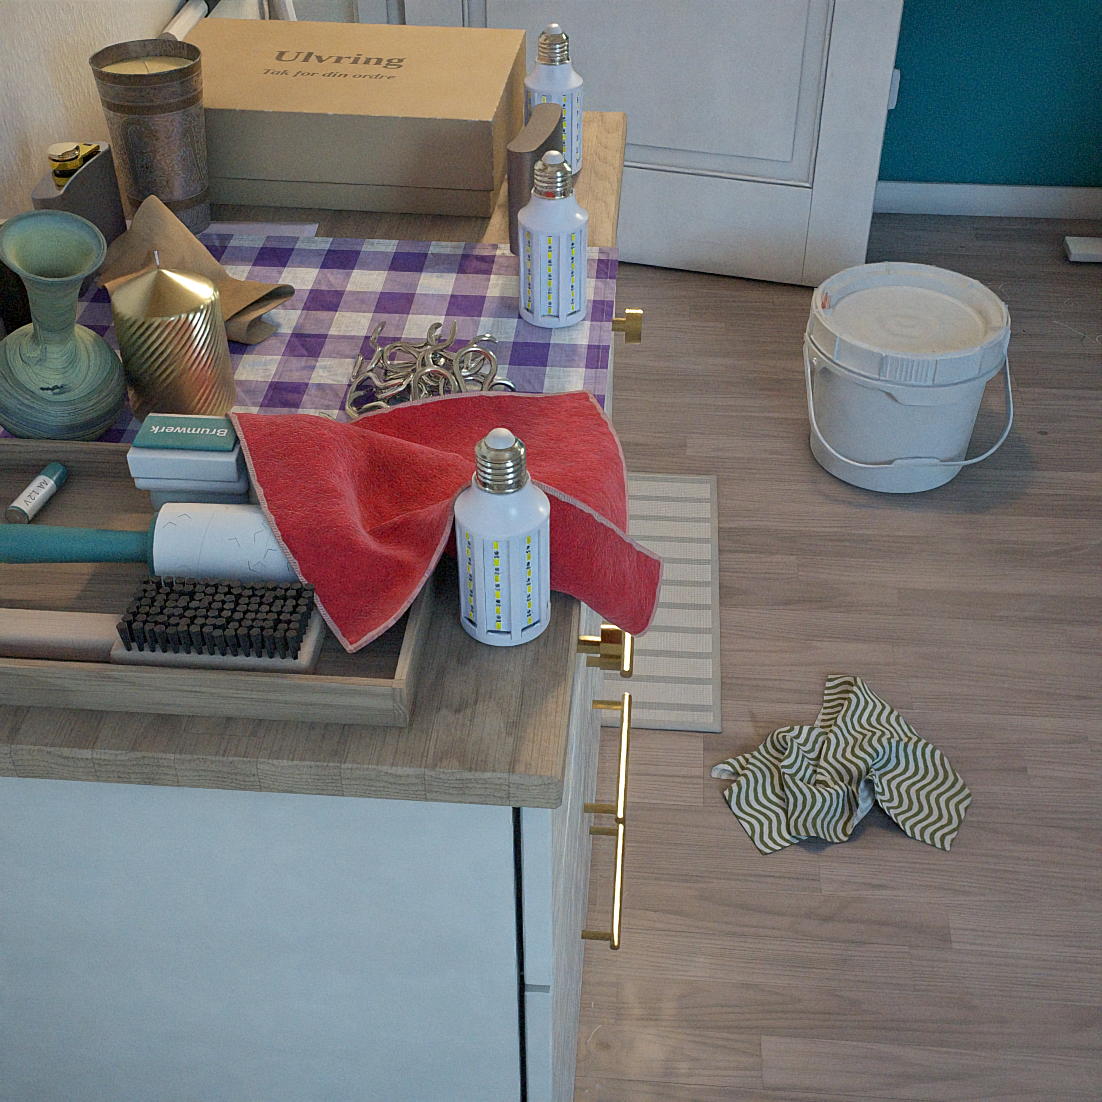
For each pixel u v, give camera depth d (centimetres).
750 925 166.6
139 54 113.0
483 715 74.1
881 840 176.3
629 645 115.5
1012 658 201.8
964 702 195.0
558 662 77.2
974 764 186.1
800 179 272.6
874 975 161.3
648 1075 151.7
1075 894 170.0
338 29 129.6
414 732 73.1
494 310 106.7
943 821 178.4
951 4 284.7
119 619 76.6
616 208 120.7
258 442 81.1
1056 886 170.9
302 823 75.3
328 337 103.6
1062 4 283.0
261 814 75.1
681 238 285.9
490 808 73.4
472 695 75.2
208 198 116.3
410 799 72.3
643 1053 153.7
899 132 301.6
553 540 79.2
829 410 229.7
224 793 74.3
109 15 127.9
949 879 171.7
